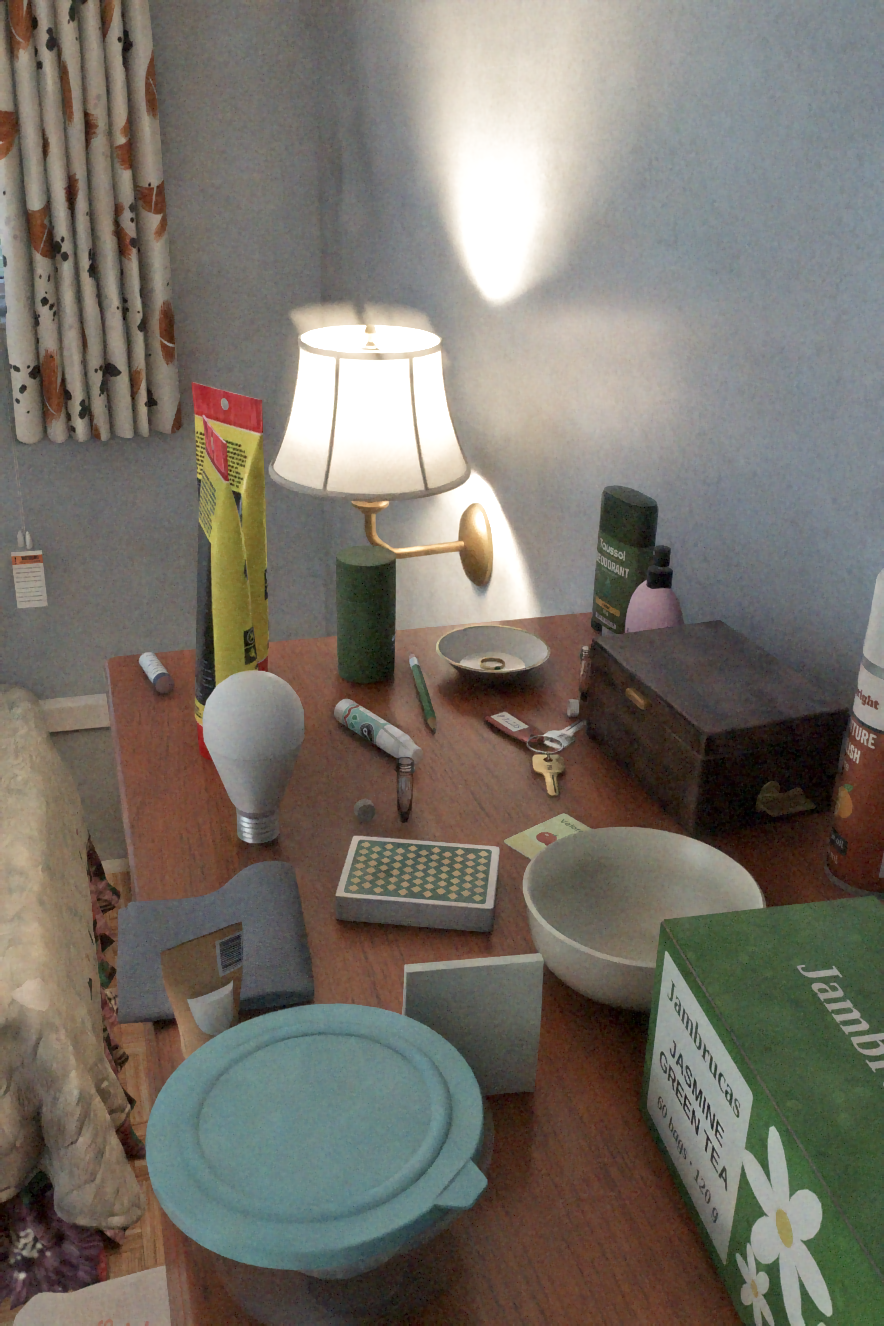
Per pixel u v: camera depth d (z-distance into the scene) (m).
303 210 2.486
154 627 2.750
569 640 1.085
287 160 2.441
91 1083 1.829
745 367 1.018
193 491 2.652
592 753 0.907
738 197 1.003
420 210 1.840
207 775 0.867
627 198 1.192
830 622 0.938
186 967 0.573
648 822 0.826
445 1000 0.576
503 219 1.515
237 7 2.312
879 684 0.707
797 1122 0.448
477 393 1.671
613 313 1.246
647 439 1.201
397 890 0.723
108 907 2.774
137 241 2.369
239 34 2.331
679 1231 0.536
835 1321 0.423
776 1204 0.461
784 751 0.806
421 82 1.775
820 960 0.530
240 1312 0.497
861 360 0.871
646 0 1.118
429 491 1.546
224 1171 0.477
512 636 1.050
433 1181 0.470
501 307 1.551
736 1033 0.489
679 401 1.132
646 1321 0.497
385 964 0.690
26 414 2.382
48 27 2.125
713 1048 0.507
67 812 2.493
